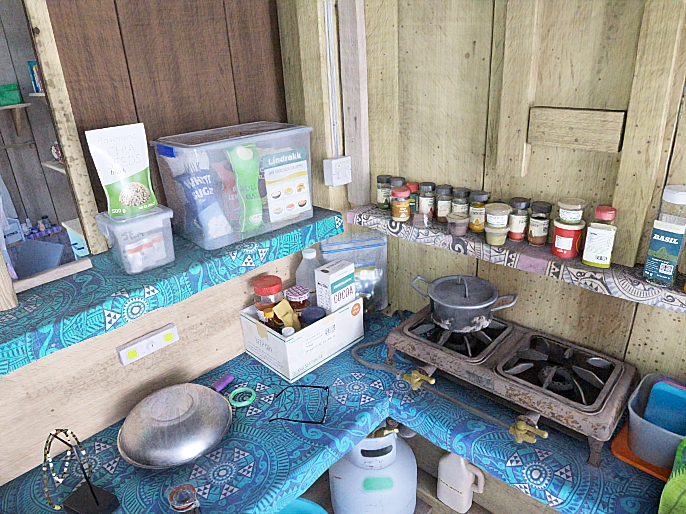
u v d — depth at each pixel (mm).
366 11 1357
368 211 1514
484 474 1625
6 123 3403
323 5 1356
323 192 1599
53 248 3154
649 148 942
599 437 954
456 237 1272
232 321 1399
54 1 1117
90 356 1100
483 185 1296
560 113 1039
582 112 1006
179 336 1274
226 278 1283
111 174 1133
